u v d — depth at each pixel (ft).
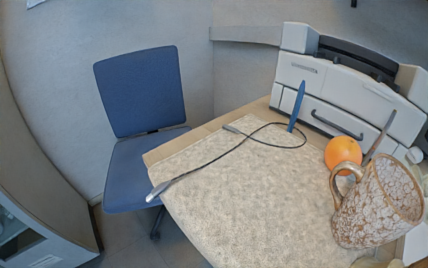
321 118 0.810
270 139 0.891
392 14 0.485
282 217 0.499
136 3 1.588
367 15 0.791
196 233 0.467
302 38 0.755
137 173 1.798
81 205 2.075
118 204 1.408
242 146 0.841
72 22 1.061
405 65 0.374
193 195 0.591
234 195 0.593
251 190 0.610
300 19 1.546
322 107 0.856
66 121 1.693
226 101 3.684
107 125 2.333
